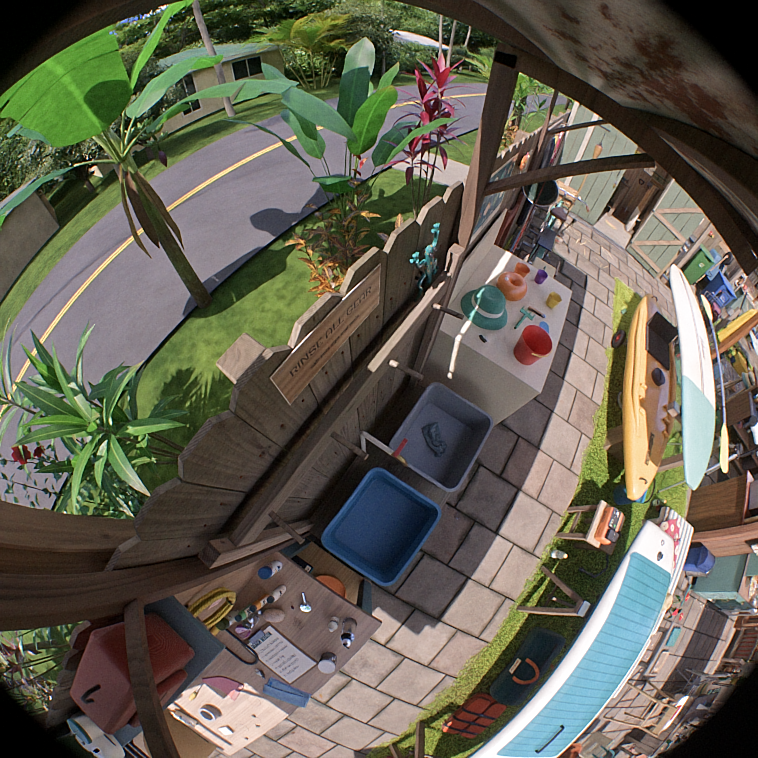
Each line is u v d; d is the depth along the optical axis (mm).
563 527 1825
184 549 449
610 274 3132
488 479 2025
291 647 872
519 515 1894
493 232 1415
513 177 566
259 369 402
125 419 1239
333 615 959
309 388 598
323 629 926
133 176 1286
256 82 915
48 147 2334
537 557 1741
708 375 1216
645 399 1723
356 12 5330
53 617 93
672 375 1845
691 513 1608
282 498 631
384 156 2571
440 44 11986
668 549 973
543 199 1594
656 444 1569
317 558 1632
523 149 1059
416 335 1278
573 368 2441
